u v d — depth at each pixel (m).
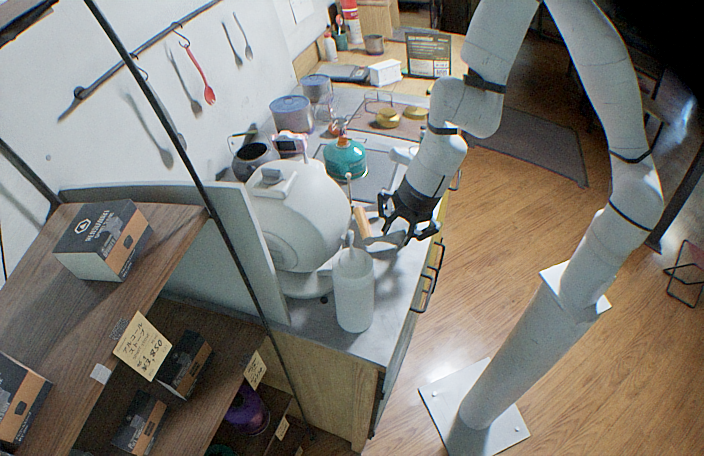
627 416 0.910
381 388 0.828
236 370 0.692
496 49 0.187
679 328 0.789
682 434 0.735
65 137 0.505
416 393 1.340
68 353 0.418
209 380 0.708
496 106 0.251
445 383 1.291
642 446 0.849
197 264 0.626
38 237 0.540
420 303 1.128
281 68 0.829
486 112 0.267
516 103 1.417
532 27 1.382
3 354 0.378
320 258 0.553
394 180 0.687
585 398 1.024
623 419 0.919
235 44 0.648
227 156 0.864
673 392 0.789
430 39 0.594
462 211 1.434
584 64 0.135
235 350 0.705
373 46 0.819
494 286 1.296
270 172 0.464
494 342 1.250
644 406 0.870
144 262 0.414
